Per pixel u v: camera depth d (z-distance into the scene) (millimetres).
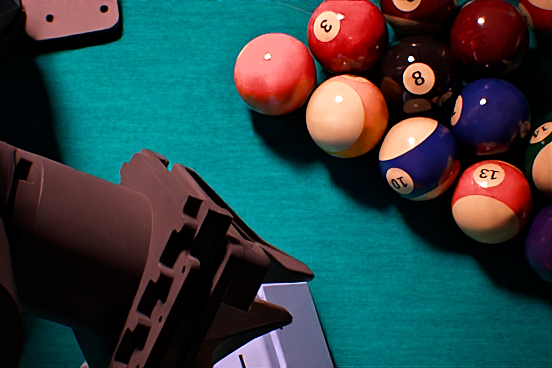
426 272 904
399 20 889
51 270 457
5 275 390
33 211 453
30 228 451
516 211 857
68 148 921
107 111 925
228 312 544
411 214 910
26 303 466
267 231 910
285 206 913
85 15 925
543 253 856
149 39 932
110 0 926
